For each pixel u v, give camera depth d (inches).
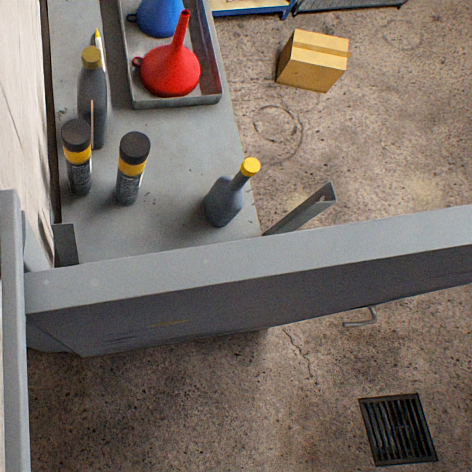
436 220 16.04
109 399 91.46
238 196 31.75
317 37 109.02
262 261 15.67
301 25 122.24
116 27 43.41
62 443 88.91
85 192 36.95
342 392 90.99
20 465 11.57
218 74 39.54
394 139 110.02
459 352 93.07
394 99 113.85
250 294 20.55
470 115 111.88
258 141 110.53
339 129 111.25
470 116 111.78
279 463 86.93
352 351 93.59
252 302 25.05
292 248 15.80
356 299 39.54
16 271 13.31
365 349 93.67
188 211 36.90
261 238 15.95
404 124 111.37
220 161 38.37
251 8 117.78
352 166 107.80
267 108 113.64
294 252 15.75
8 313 12.89
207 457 87.56
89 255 35.82
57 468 87.44
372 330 94.92
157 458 87.68
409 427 91.79
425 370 92.03
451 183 105.81
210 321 36.84
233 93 115.33
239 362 93.33
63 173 38.28
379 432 97.11
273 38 120.97
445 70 116.51
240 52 119.61
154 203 37.20
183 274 15.57
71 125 29.21
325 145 109.83
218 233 36.22
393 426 88.72
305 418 89.50
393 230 15.95
